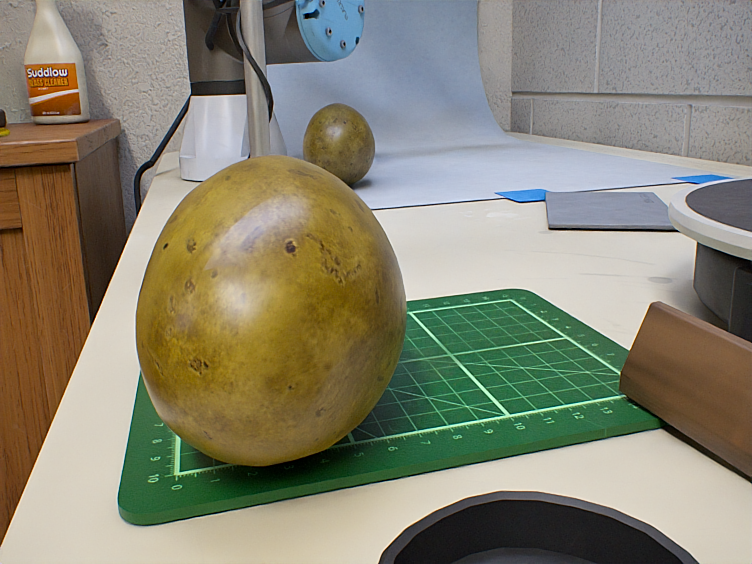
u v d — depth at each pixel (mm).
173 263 154
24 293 725
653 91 889
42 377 748
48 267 718
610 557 142
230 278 146
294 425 154
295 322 147
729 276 260
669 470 182
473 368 240
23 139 693
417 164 826
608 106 988
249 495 171
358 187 667
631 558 139
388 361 175
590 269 368
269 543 158
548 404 212
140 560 154
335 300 154
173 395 149
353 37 686
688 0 814
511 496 148
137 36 1095
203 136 741
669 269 363
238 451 156
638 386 206
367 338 163
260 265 148
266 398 147
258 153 368
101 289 827
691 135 827
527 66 1215
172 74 1121
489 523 148
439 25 1193
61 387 748
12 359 735
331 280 154
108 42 1086
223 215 158
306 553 155
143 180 1144
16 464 760
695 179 639
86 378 252
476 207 552
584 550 145
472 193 610
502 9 1249
